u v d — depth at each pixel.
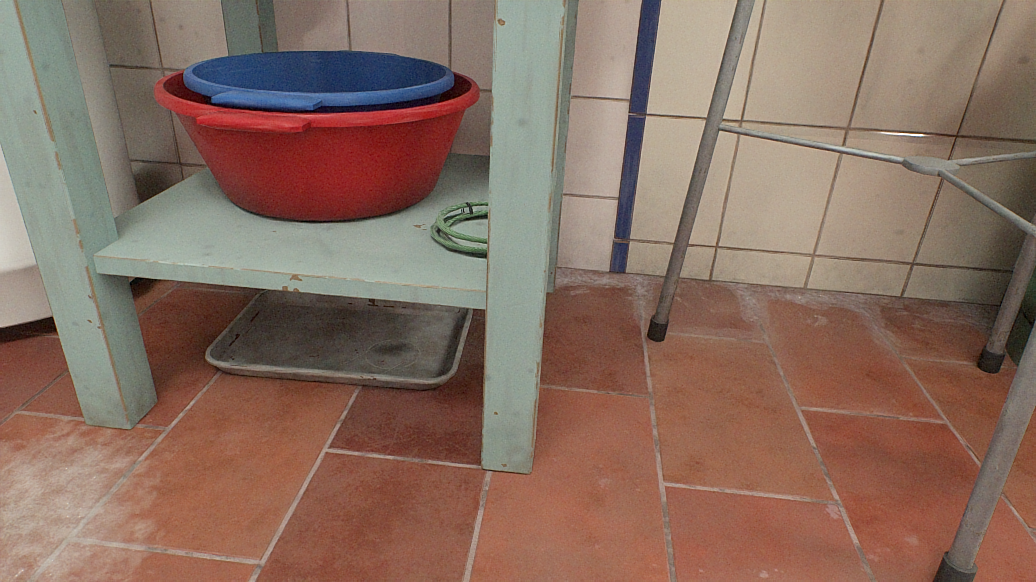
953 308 1.060
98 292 0.643
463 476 0.672
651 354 0.896
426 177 0.761
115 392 0.689
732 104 0.980
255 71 0.842
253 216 0.736
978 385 0.865
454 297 0.607
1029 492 0.689
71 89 0.586
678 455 0.716
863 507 0.660
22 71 0.546
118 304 0.673
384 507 0.631
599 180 1.052
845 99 0.960
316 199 0.697
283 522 0.611
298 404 0.765
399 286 0.609
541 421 0.758
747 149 1.007
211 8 1.000
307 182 0.680
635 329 0.954
